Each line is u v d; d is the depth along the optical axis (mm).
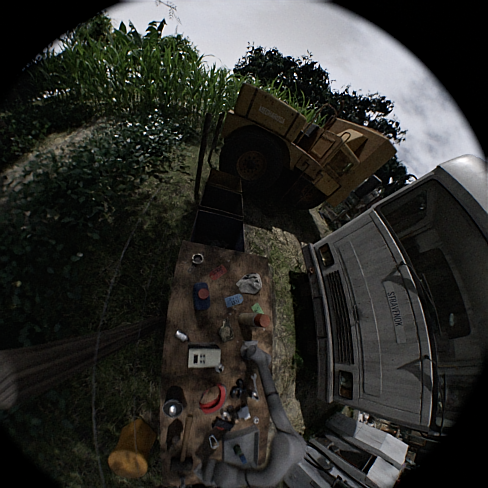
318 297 1296
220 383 414
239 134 1414
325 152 1476
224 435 309
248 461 245
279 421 172
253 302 667
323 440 683
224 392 380
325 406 1137
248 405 415
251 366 514
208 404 371
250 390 440
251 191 2419
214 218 1251
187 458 205
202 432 302
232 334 548
